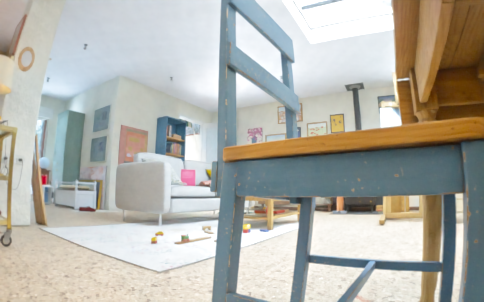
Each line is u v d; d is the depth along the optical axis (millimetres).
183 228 2641
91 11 2800
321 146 358
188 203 2999
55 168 4980
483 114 625
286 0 2906
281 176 406
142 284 965
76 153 5060
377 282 963
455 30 468
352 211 4977
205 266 1291
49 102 5593
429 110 651
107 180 4522
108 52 3861
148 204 2752
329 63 4292
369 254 1457
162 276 1089
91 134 5014
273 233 2406
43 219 2134
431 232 617
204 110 6978
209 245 1814
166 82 5187
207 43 3771
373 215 3977
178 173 3663
